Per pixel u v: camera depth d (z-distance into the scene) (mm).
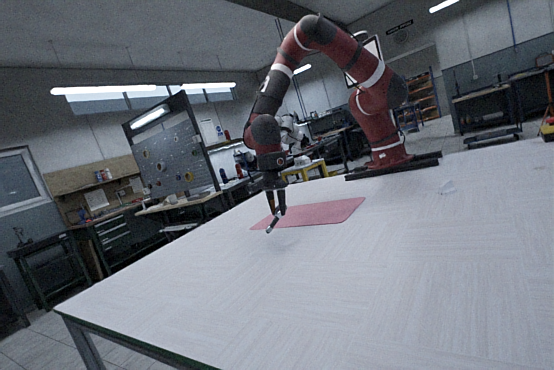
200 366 497
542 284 420
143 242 5172
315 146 4651
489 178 890
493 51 6140
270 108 1057
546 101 5953
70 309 932
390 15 6899
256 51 7202
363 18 7213
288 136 3186
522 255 496
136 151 3383
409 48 6904
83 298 996
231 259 912
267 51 7492
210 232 1330
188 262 1016
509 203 692
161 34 4743
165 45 5199
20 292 3931
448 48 6520
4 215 3930
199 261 989
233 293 690
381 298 503
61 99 4705
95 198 4839
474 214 694
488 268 491
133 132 3325
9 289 3389
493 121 6499
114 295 929
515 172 870
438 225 697
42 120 4450
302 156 3266
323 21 970
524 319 374
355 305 506
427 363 357
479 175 943
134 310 772
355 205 1036
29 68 4425
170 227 3222
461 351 358
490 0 5924
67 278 4380
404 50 6970
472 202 762
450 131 7447
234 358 473
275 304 588
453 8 6263
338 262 675
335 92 8136
